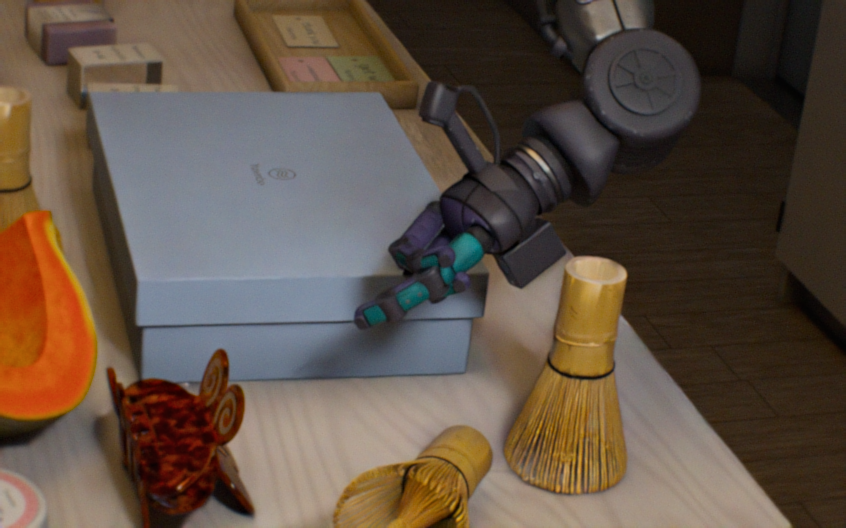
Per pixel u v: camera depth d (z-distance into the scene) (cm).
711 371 288.7
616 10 100.7
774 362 293.4
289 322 105.1
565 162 98.7
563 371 98.3
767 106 392.0
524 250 99.6
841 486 263.1
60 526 91.6
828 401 284.3
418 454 101.2
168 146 117.0
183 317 102.7
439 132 140.7
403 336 107.3
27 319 97.5
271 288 103.4
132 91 132.3
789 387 286.9
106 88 132.3
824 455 270.1
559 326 98.0
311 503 96.0
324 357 106.6
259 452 99.6
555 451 98.8
